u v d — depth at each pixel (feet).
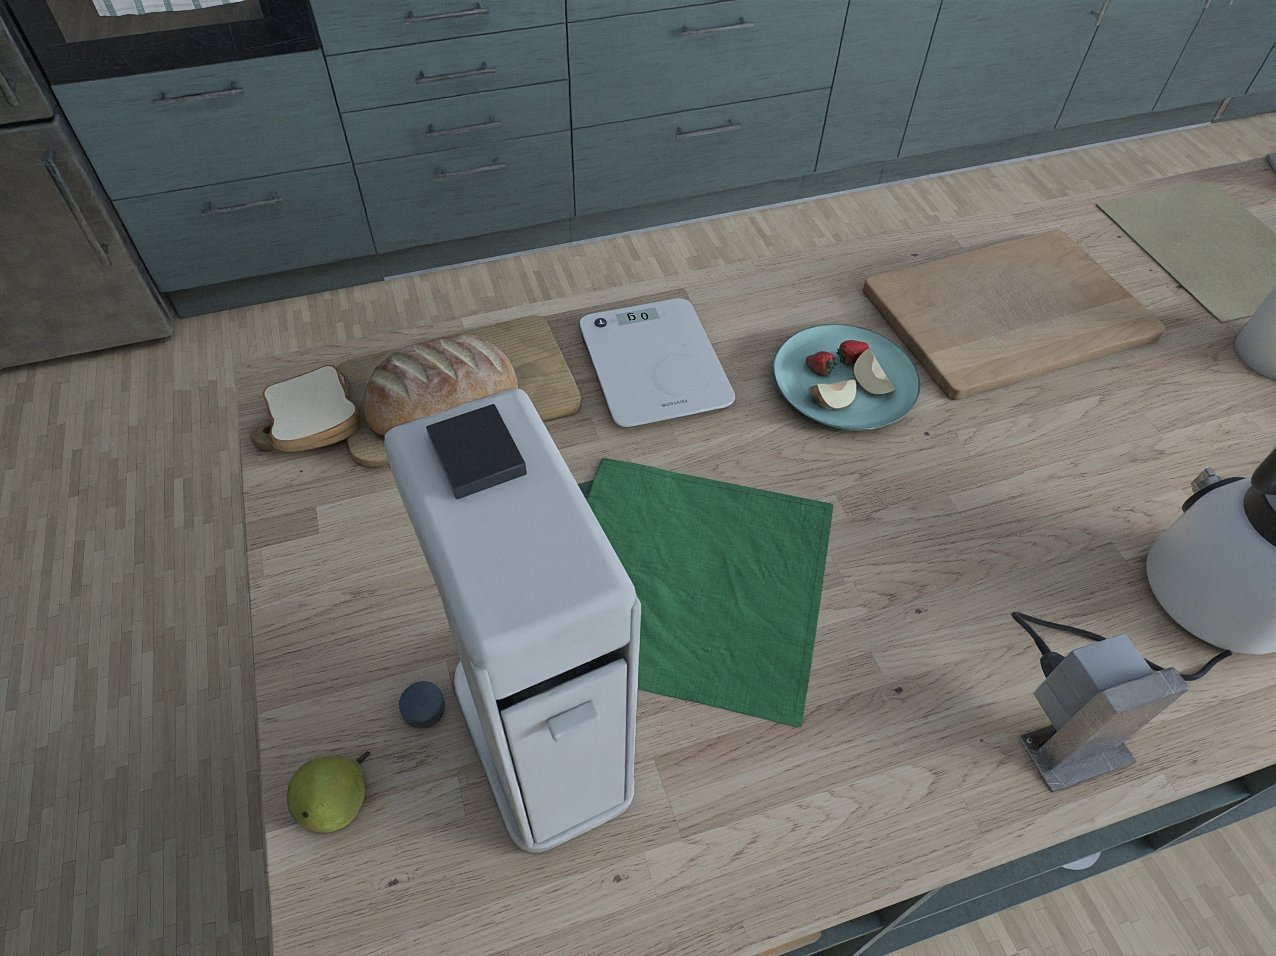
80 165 6.776
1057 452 3.754
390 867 2.708
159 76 6.624
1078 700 2.728
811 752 2.944
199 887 5.423
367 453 3.629
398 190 7.952
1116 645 2.712
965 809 2.836
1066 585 3.353
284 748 2.931
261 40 6.644
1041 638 3.013
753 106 8.421
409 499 1.902
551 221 8.979
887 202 9.817
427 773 2.886
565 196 8.547
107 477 7.342
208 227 7.665
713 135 8.533
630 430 3.800
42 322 7.667
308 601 3.270
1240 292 4.391
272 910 2.630
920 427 3.831
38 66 6.367
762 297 4.337
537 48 7.347
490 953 2.568
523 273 9.000
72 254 7.281
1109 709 2.547
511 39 7.223
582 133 8.081
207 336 8.381
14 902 5.359
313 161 7.500
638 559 3.384
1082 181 10.109
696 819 2.807
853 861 2.735
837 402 3.799
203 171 7.276
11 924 5.285
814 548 3.436
